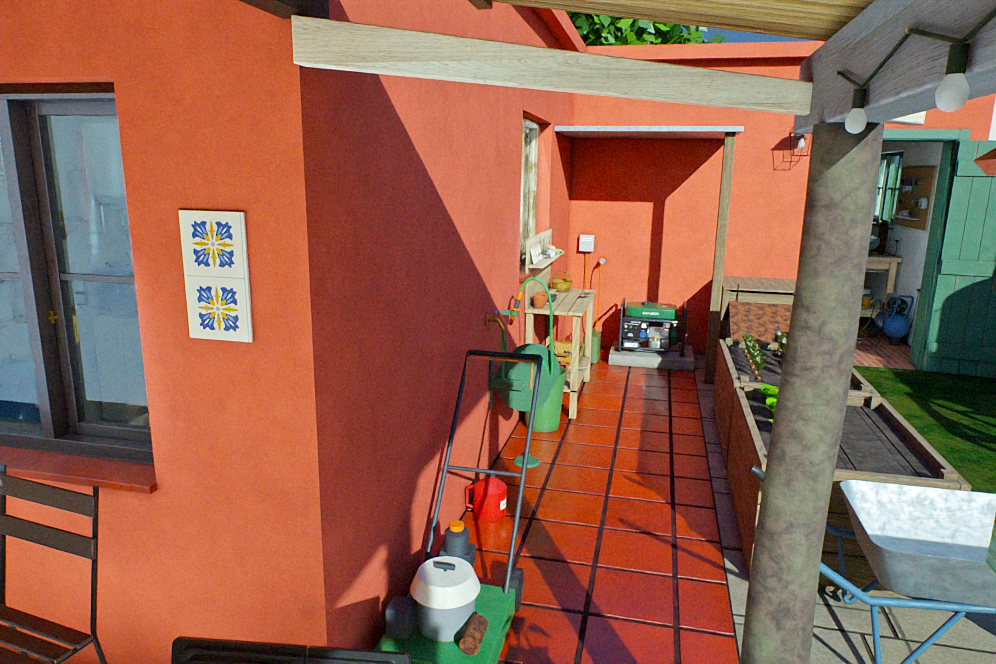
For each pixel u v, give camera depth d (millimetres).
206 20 1744
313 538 2020
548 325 5884
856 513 2495
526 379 3979
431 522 3063
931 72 774
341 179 1983
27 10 1852
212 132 1808
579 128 5635
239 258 1862
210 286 1901
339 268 2009
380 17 2171
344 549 2175
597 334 6555
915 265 7440
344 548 2174
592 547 3284
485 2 1632
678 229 6691
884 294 8056
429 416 2932
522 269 5060
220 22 1737
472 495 3770
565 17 5079
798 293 1376
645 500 3778
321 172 1865
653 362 6367
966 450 4553
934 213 6379
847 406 3815
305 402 1925
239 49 1742
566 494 3825
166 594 2196
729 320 5730
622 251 6858
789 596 1470
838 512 2884
